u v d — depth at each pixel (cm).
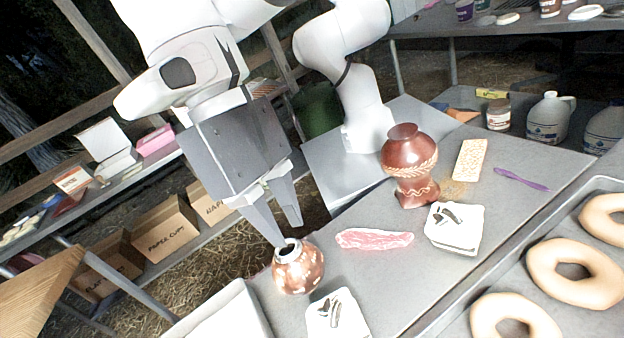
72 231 361.4
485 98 192.5
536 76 226.2
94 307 185.4
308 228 195.5
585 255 34.3
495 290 37.1
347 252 51.6
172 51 24.6
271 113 34.1
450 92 216.2
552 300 33.9
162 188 353.3
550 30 102.3
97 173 166.1
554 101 130.8
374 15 65.0
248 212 30.5
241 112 29.9
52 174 294.3
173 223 190.4
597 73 186.3
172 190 336.4
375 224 54.0
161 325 180.4
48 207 173.1
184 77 23.5
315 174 87.7
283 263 44.2
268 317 47.7
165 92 21.8
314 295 47.5
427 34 148.4
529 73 233.2
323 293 47.1
